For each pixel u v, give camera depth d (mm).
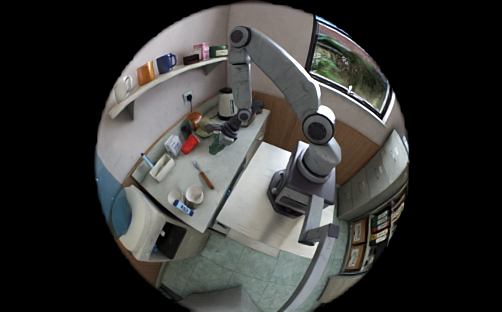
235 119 383
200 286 729
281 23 463
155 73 368
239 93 315
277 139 1401
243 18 481
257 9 363
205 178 557
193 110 798
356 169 1191
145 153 512
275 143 1460
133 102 258
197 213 465
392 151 574
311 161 292
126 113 312
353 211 1051
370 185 862
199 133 705
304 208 362
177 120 697
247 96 323
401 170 398
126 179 399
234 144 729
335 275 790
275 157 644
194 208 476
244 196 499
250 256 1033
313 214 259
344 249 1014
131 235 233
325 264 120
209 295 613
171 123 654
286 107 1060
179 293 563
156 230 363
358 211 1013
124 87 175
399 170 432
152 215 359
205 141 728
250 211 462
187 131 665
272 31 553
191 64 416
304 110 235
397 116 428
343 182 1455
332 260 948
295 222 441
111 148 272
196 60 429
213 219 522
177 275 747
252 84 1007
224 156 667
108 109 173
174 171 577
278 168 601
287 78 210
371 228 761
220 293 658
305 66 752
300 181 314
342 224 1246
